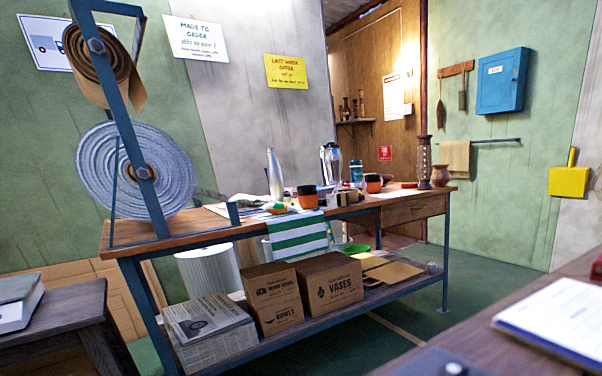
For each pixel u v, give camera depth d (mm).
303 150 2414
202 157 2019
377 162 3783
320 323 1479
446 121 2864
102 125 900
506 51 2185
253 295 1289
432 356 248
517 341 282
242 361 1282
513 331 279
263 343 1331
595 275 390
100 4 772
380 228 1531
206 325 1236
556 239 2418
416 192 1596
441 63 2725
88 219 1770
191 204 2058
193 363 1173
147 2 1671
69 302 1021
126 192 974
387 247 3444
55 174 1643
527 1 2101
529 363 253
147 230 1135
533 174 2406
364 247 2637
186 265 1848
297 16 2121
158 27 1723
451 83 2709
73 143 1651
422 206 1591
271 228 1160
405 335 1841
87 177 911
